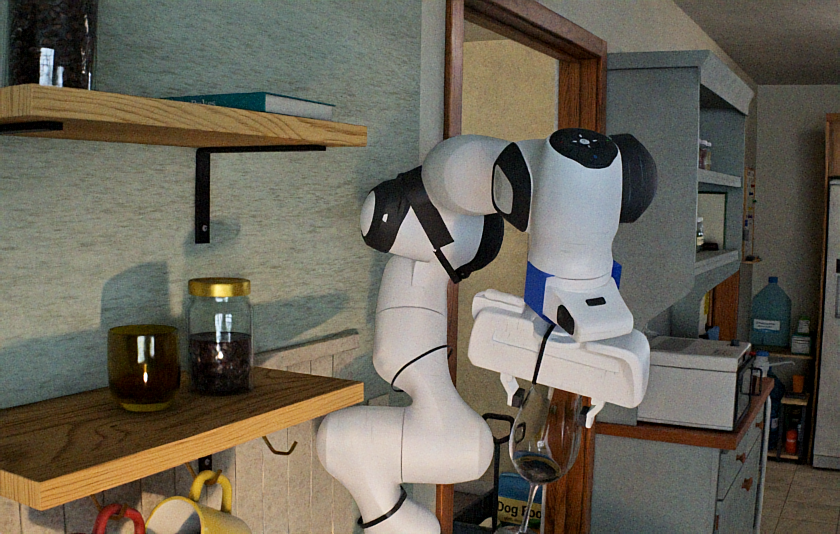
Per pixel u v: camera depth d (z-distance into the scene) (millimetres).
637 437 2748
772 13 3675
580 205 853
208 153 1165
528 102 4592
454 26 1778
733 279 5397
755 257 5719
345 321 1508
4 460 730
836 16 3633
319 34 1398
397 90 1623
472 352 1001
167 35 1104
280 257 1341
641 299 2736
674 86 2649
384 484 1250
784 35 4149
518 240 4662
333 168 1454
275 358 1305
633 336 935
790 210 5941
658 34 3356
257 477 1297
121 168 1051
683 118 2642
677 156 2658
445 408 1260
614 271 931
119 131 850
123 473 763
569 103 2702
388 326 1322
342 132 1047
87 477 726
